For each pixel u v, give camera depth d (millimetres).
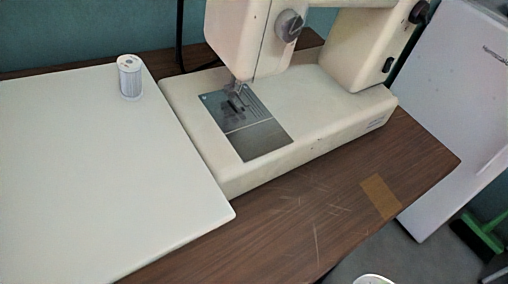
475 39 983
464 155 1101
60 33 460
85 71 384
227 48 315
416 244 1399
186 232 281
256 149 367
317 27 817
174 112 384
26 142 301
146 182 304
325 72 521
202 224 289
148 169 314
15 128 308
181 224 284
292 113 429
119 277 246
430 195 1245
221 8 304
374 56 454
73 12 453
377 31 439
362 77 476
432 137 593
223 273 332
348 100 483
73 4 446
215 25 322
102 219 270
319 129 422
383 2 384
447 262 1375
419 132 593
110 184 293
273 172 399
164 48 572
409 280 1271
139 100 374
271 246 366
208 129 370
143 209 285
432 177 517
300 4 291
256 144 372
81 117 336
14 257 235
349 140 497
